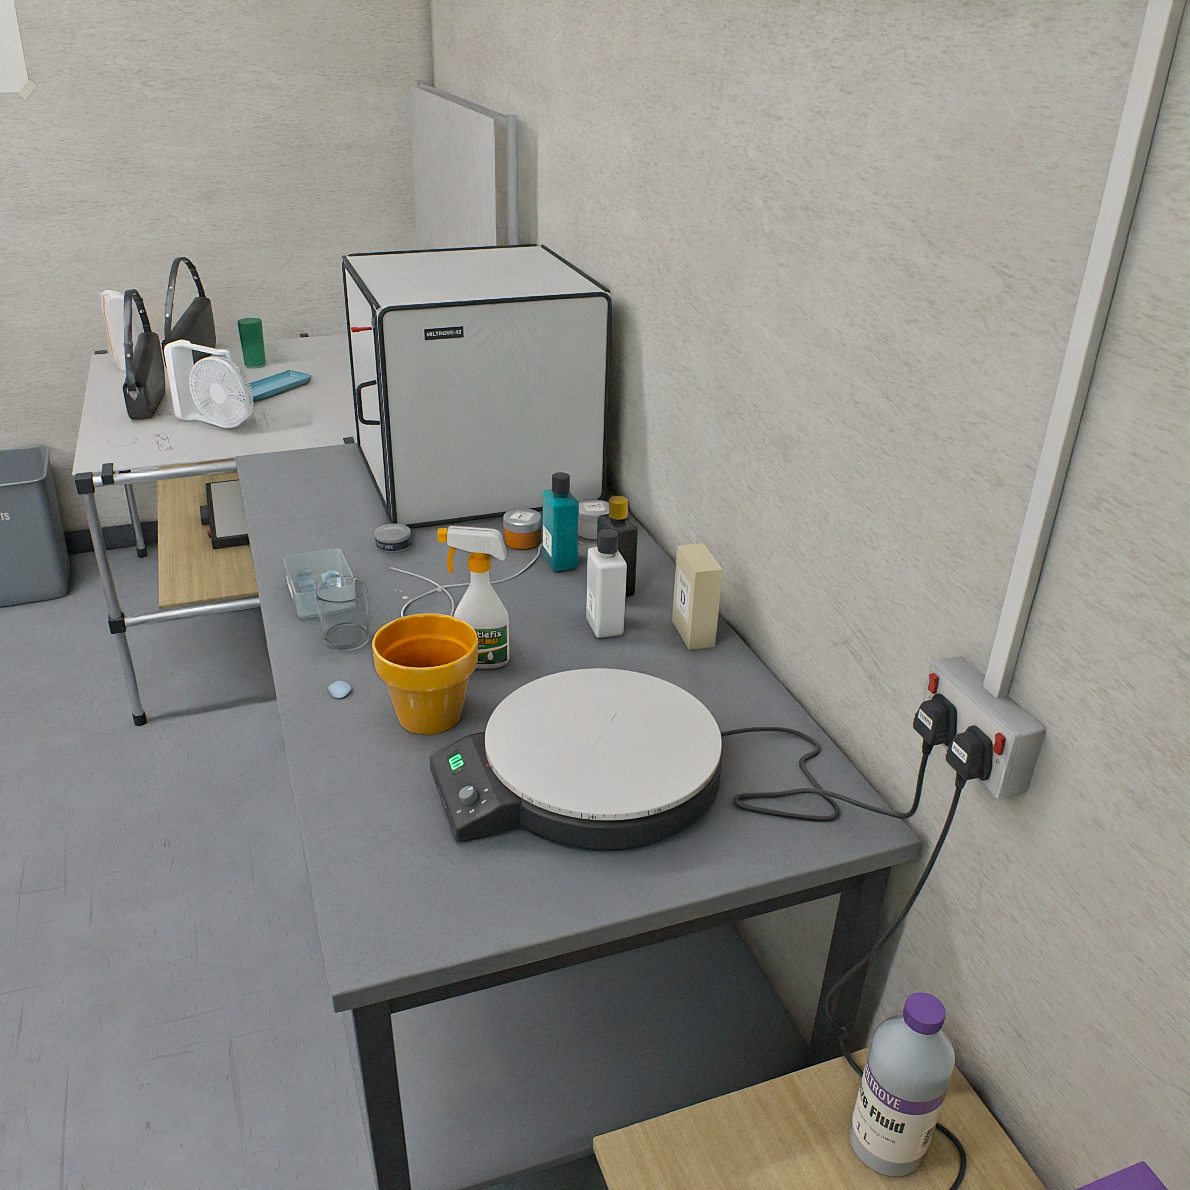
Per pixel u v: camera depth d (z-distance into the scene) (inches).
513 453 79.34
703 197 64.18
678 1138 47.73
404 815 52.13
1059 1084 45.11
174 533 115.16
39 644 118.46
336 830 51.07
